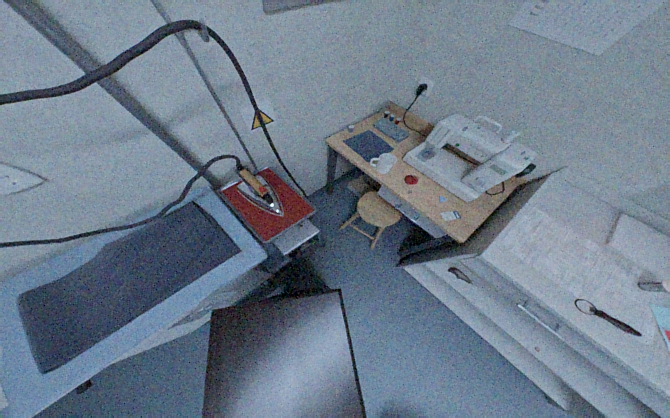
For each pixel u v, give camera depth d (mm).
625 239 701
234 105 629
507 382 1171
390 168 936
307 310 497
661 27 500
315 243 1191
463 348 1243
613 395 852
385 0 674
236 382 422
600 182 776
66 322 480
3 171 415
